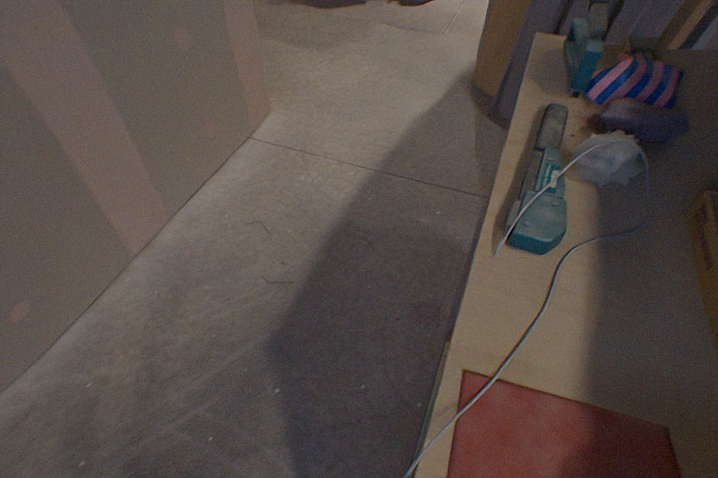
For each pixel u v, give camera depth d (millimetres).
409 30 2937
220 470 1154
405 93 2412
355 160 2022
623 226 565
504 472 370
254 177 1931
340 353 1379
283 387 1305
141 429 1220
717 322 459
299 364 1353
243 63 1905
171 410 1255
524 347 449
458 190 1897
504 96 2183
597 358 442
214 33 1677
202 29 1610
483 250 534
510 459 377
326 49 2739
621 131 607
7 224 1147
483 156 2054
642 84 730
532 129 704
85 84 1233
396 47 2771
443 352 970
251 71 1978
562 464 375
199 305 1489
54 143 1197
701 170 640
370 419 1247
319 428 1229
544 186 572
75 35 1178
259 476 1146
